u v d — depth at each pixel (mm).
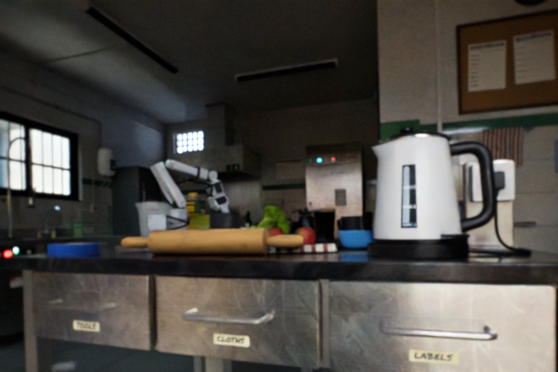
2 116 3306
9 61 3327
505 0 2062
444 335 465
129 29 2993
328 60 3603
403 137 584
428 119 2207
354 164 4113
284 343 583
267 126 5192
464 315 498
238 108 5046
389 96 2278
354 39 3222
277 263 572
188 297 638
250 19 2888
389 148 605
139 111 5072
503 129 2003
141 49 3211
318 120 4955
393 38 2264
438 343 509
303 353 573
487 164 584
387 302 531
